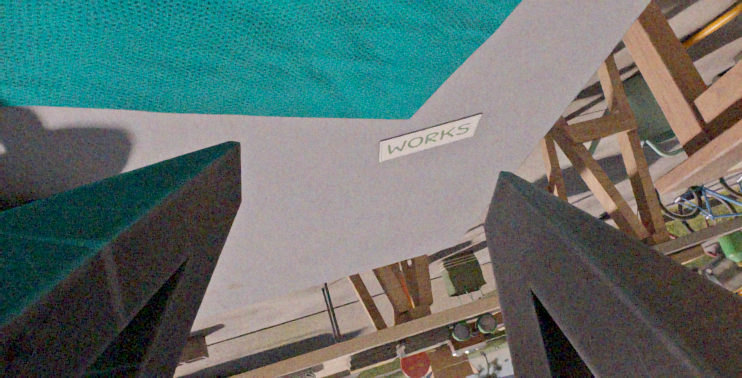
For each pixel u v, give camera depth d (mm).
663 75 807
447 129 245
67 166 178
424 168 284
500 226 73
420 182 303
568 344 59
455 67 194
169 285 58
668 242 1560
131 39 129
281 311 4577
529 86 231
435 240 454
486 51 193
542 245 60
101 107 153
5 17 108
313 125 204
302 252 363
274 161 222
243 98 171
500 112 247
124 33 126
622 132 1754
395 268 2114
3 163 165
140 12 122
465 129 251
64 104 147
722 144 677
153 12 124
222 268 340
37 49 123
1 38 114
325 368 1604
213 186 64
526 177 3057
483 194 366
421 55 180
